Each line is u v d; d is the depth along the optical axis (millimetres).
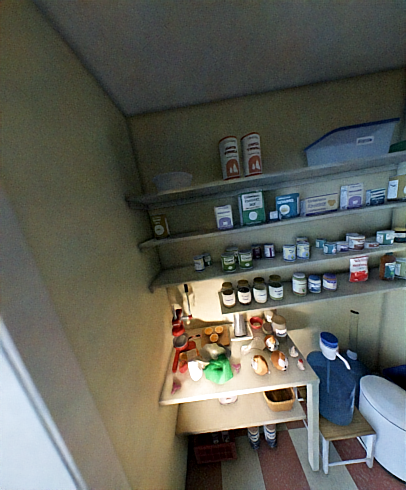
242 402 1061
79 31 539
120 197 766
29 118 391
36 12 460
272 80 885
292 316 1319
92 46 588
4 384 294
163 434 818
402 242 955
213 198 1080
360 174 1062
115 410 519
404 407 870
